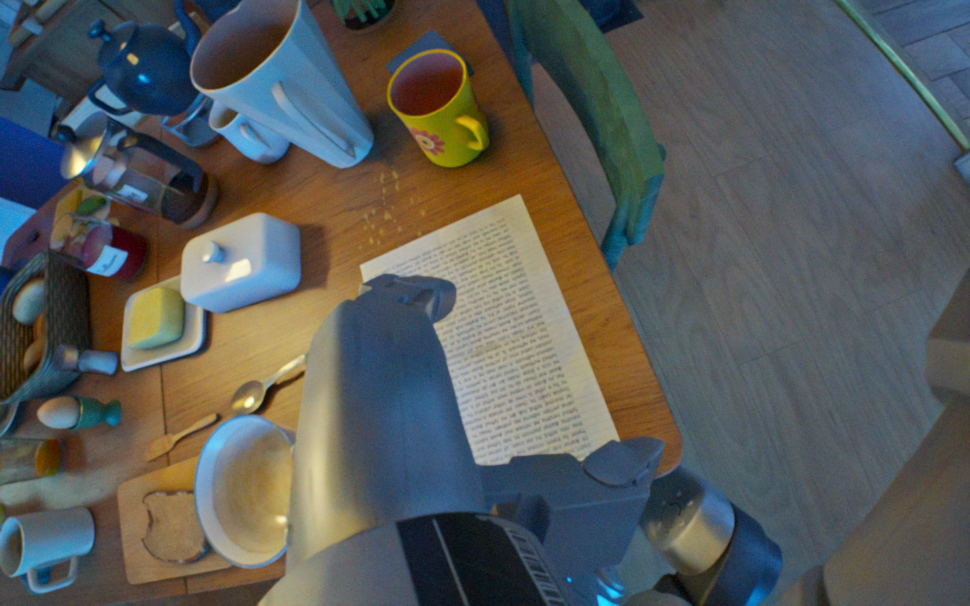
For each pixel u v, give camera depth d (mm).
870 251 943
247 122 484
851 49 1070
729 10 1216
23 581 494
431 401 87
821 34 1108
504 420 381
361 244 476
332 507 65
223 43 377
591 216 1183
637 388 356
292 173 539
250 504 414
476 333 409
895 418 843
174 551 428
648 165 298
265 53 412
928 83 978
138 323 501
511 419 379
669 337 1045
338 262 479
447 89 439
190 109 642
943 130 941
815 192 1017
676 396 1006
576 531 97
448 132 399
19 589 525
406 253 454
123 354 540
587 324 382
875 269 930
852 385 891
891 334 887
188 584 436
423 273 442
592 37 340
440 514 60
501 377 392
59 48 1117
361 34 572
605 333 375
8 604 526
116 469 512
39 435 586
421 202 466
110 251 533
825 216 996
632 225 386
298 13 320
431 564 50
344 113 431
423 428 81
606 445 127
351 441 74
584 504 95
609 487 104
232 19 372
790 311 973
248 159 574
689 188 1121
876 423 854
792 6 1157
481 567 51
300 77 351
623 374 362
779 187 1049
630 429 349
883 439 841
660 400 348
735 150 1107
